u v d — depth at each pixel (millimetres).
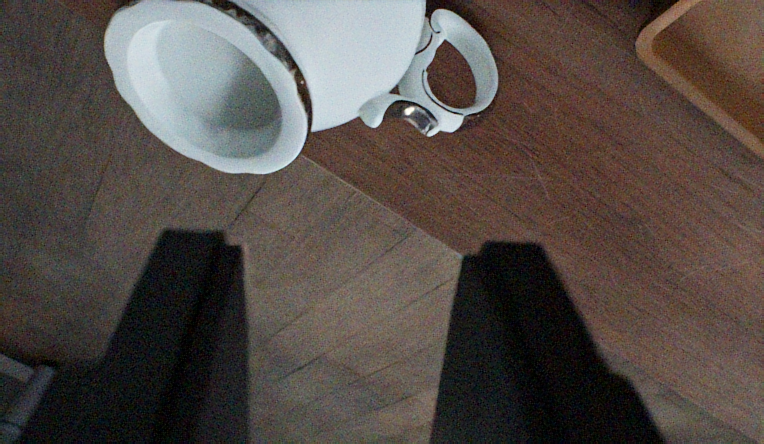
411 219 357
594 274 349
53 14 1360
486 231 346
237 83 182
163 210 1851
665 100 253
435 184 329
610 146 278
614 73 250
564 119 274
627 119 265
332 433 2954
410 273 1744
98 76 1475
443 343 1996
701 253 313
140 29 165
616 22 233
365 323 2038
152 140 1606
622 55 243
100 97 1532
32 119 1682
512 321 51
